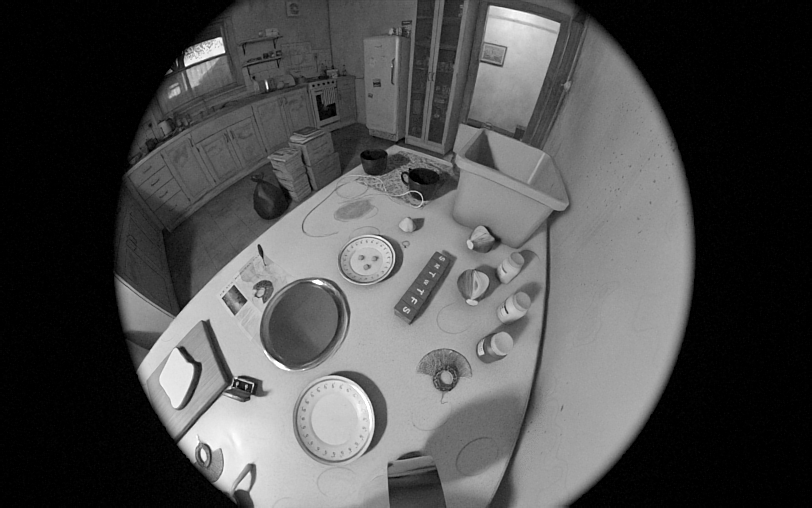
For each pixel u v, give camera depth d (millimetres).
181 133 1107
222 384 235
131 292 456
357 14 1912
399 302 372
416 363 321
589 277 323
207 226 1490
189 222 1516
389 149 872
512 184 370
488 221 494
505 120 3463
